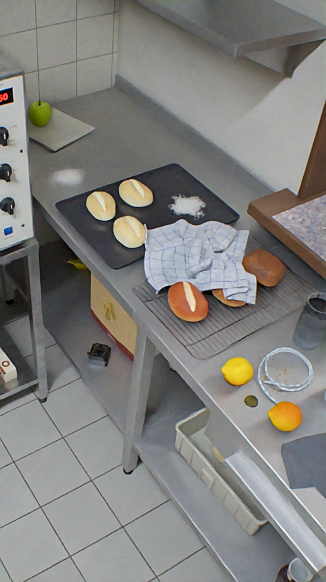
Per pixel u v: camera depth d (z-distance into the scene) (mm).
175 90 1894
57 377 2364
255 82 1567
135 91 2070
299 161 1549
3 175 1425
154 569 1859
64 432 2198
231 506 1710
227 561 1644
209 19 1266
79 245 1572
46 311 2277
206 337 1361
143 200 1652
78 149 1881
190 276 1445
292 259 1548
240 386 1275
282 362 1319
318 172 1539
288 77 1456
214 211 1670
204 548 1905
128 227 1541
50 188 1739
